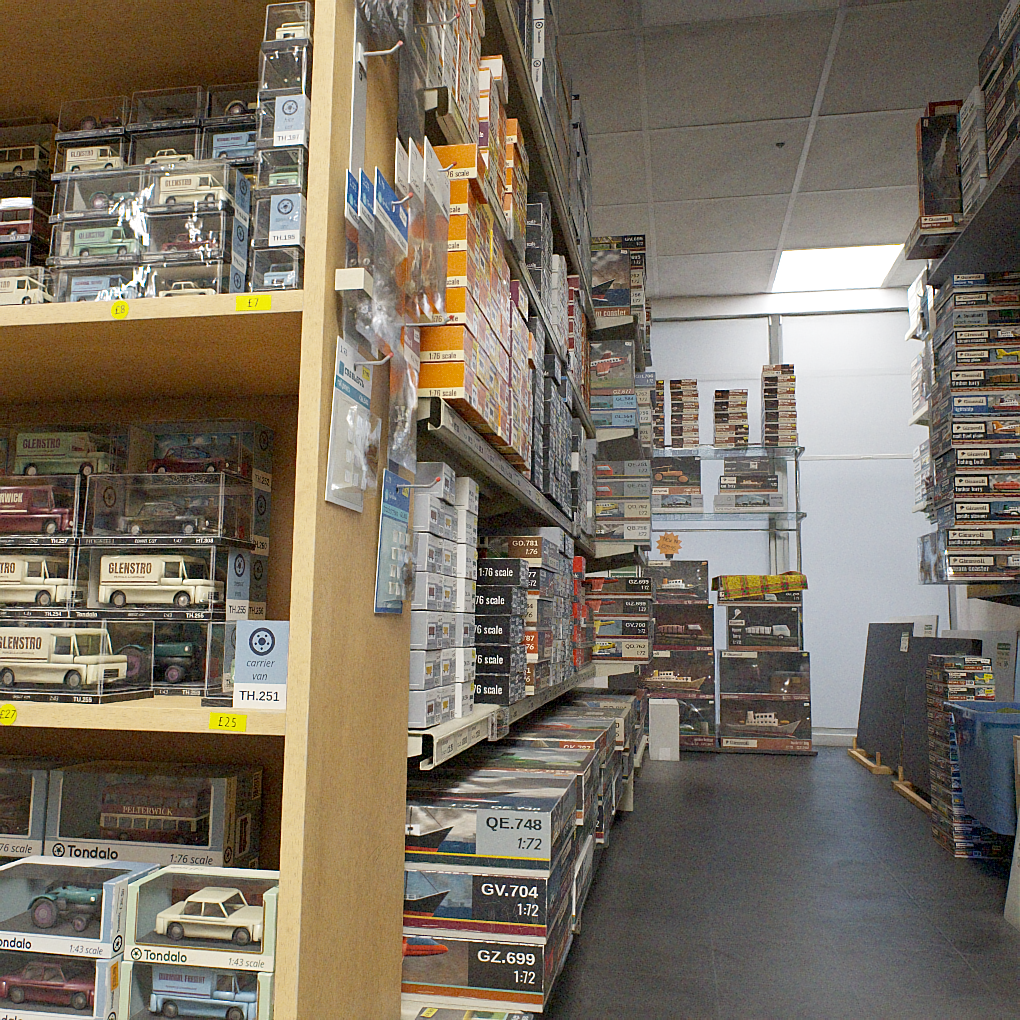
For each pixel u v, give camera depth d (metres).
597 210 4.113
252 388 1.042
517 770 1.320
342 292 0.805
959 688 2.501
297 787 0.728
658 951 1.713
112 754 1.054
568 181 2.497
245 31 0.958
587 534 2.715
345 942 0.810
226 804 0.929
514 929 1.018
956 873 2.290
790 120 3.358
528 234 1.969
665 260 4.664
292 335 0.847
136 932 0.758
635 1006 1.465
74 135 0.992
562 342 2.392
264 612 1.036
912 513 4.922
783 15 2.782
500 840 1.032
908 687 3.586
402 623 0.985
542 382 1.849
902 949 1.741
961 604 4.735
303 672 0.738
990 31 2.848
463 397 1.091
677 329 5.203
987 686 2.491
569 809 1.202
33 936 0.774
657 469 4.762
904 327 4.986
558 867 1.108
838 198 3.967
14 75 1.041
